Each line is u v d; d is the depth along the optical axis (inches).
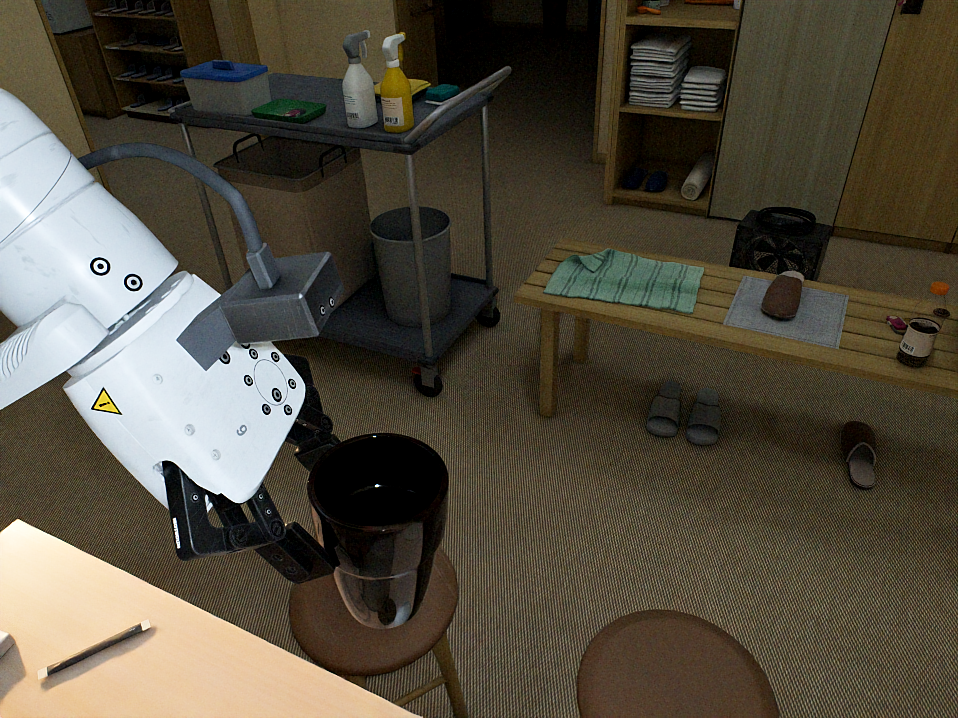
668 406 84.81
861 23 103.86
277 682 27.97
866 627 62.88
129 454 13.31
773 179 121.55
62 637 30.03
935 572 67.17
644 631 46.28
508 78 215.74
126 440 13.10
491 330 104.05
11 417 92.47
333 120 79.11
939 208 112.61
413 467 17.11
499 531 73.52
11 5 117.28
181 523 13.18
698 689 42.96
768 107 115.67
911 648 61.09
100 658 29.16
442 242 88.00
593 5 259.06
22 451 86.96
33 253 11.79
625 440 83.78
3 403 11.48
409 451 16.89
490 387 93.12
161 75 190.22
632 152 142.98
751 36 111.14
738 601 65.58
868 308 73.20
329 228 91.95
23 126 11.83
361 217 97.96
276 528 14.58
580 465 80.76
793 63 110.60
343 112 81.39
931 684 58.47
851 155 114.08
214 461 13.39
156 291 14.39
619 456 81.66
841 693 58.19
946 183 110.27
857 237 121.74
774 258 106.86
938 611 63.84
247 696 27.55
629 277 78.03
